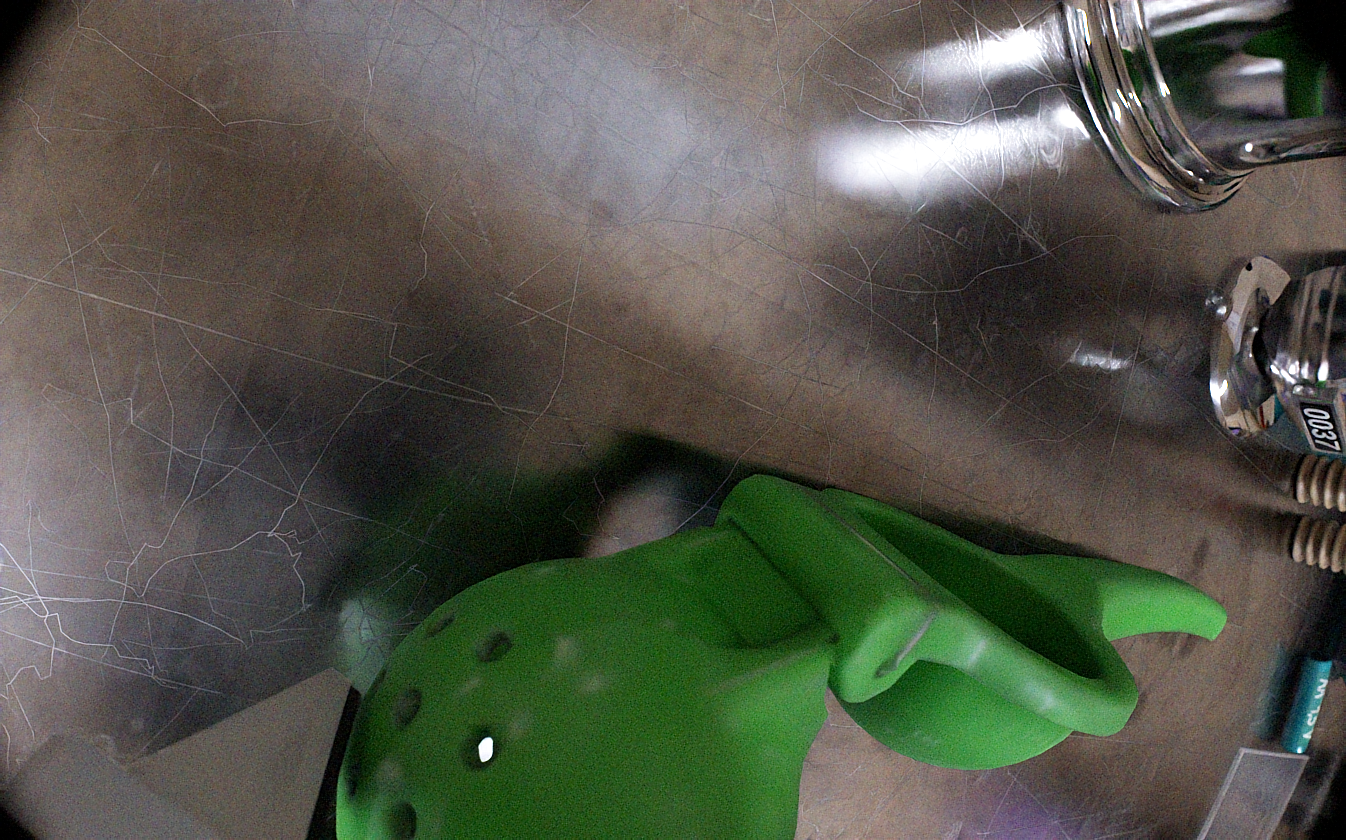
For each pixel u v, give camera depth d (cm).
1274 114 12.8
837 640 7.6
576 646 7.0
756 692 7.1
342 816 6.9
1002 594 13.0
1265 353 18.2
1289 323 17.8
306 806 5.5
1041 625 12.2
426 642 7.5
